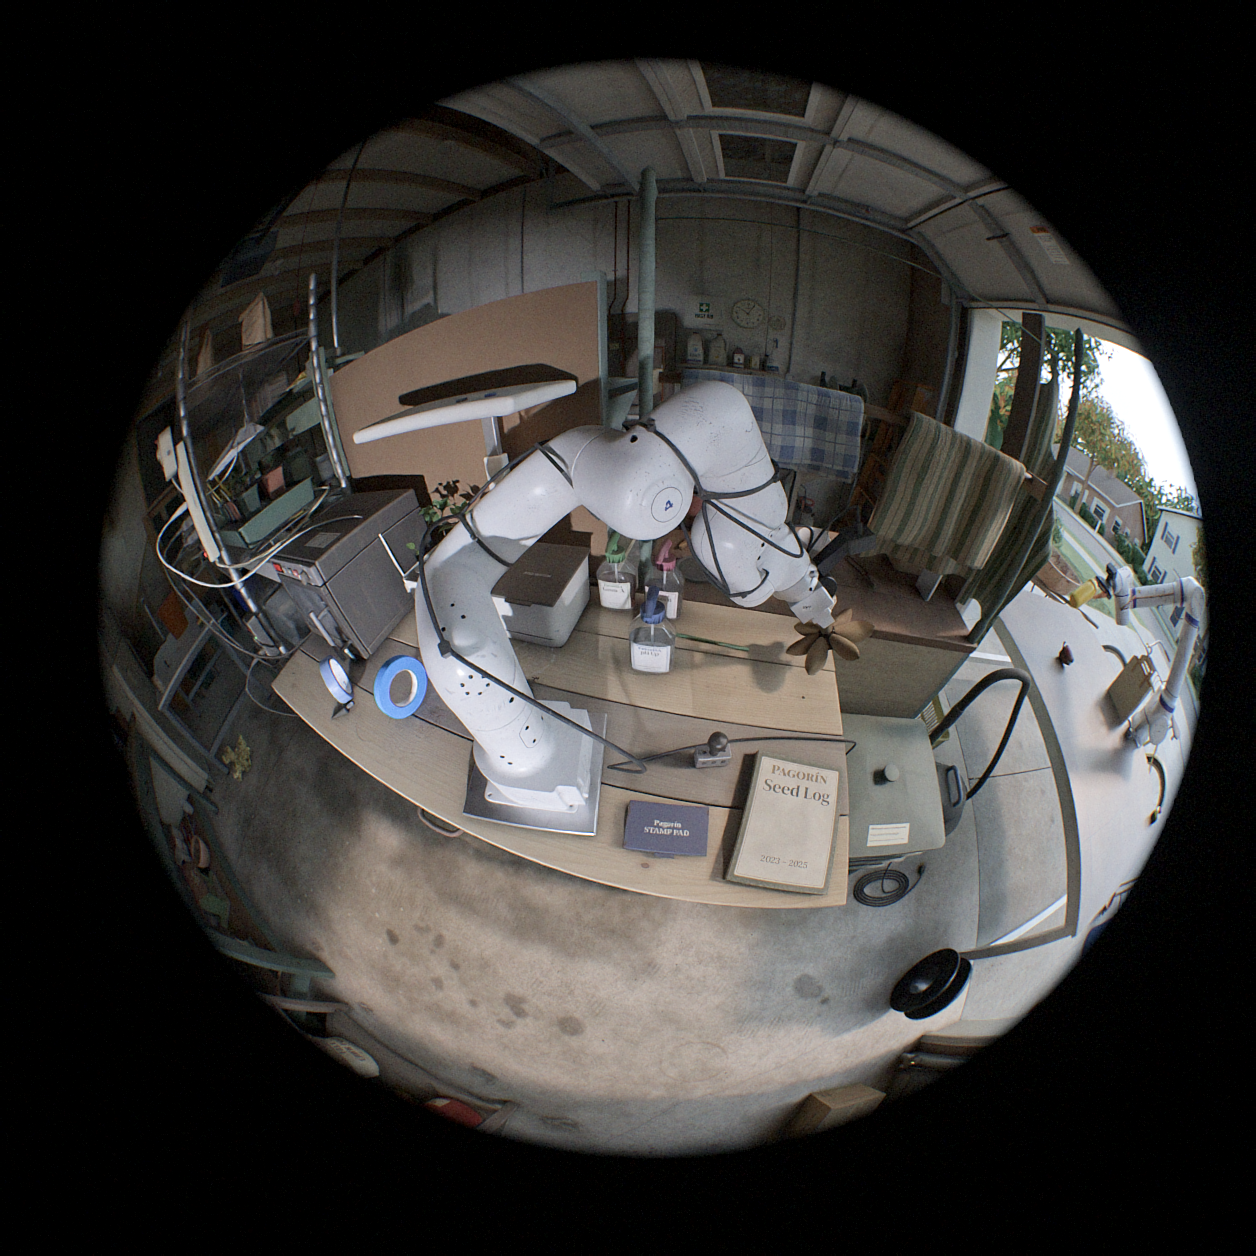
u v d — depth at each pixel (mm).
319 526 510
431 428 576
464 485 663
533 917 802
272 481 506
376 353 450
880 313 1474
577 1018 501
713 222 1308
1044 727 573
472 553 308
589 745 431
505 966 629
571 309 395
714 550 335
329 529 489
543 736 354
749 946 730
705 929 796
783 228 1220
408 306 1902
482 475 638
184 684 865
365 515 517
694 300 1741
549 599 521
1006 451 484
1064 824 308
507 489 305
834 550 427
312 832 791
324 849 757
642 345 434
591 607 689
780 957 678
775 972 633
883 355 1698
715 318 1809
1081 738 442
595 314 398
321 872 665
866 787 632
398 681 526
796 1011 480
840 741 459
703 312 1794
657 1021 509
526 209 1273
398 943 572
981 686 614
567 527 686
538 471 305
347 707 454
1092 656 692
